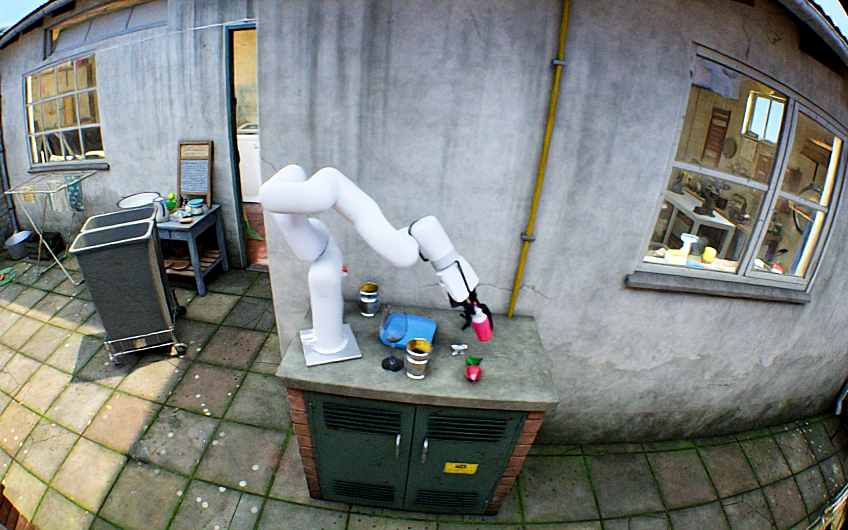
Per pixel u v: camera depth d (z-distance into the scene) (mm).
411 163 1261
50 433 1498
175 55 2447
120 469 1475
